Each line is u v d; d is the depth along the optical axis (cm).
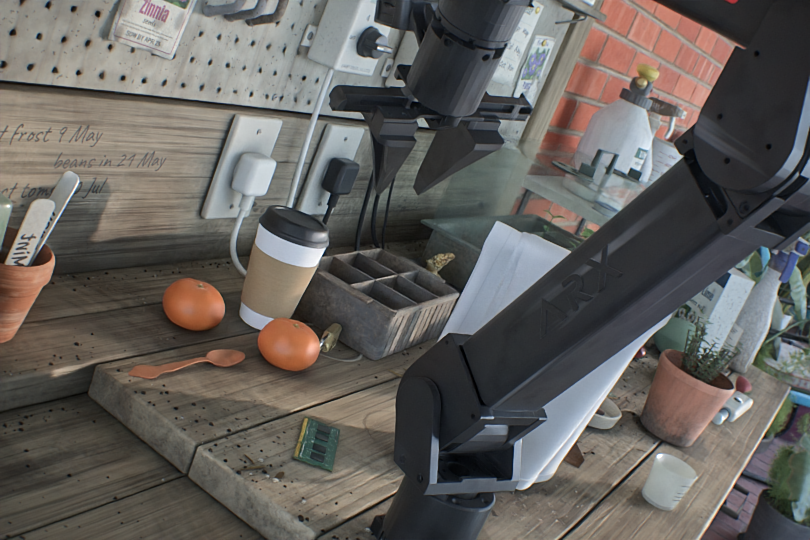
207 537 60.0
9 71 67.1
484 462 62.8
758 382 139.1
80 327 72.9
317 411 76.0
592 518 77.0
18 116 68.6
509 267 63.0
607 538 74.6
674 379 98.2
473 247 118.7
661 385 99.7
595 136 172.5
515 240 62.3
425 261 115.6
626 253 49.2
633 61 196.7
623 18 179.3
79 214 79.2
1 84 67.5
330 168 106.1
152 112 80.7
